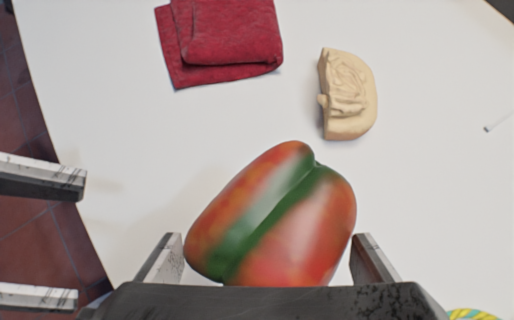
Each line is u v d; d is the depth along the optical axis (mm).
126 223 348
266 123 408
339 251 152
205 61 413
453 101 428
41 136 1256
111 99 425
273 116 413
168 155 387
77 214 1107
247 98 425
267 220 149
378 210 356
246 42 418
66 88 435
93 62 457
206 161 384
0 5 1694
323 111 407
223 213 153
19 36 1548
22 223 1083
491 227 344
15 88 1378
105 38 480
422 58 464
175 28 477
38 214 1103
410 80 443
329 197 152
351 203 158
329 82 367
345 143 396
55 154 1218
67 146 392
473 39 490
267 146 393
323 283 146
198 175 376
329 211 149
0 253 1026
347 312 86
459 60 465
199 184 370
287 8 508
